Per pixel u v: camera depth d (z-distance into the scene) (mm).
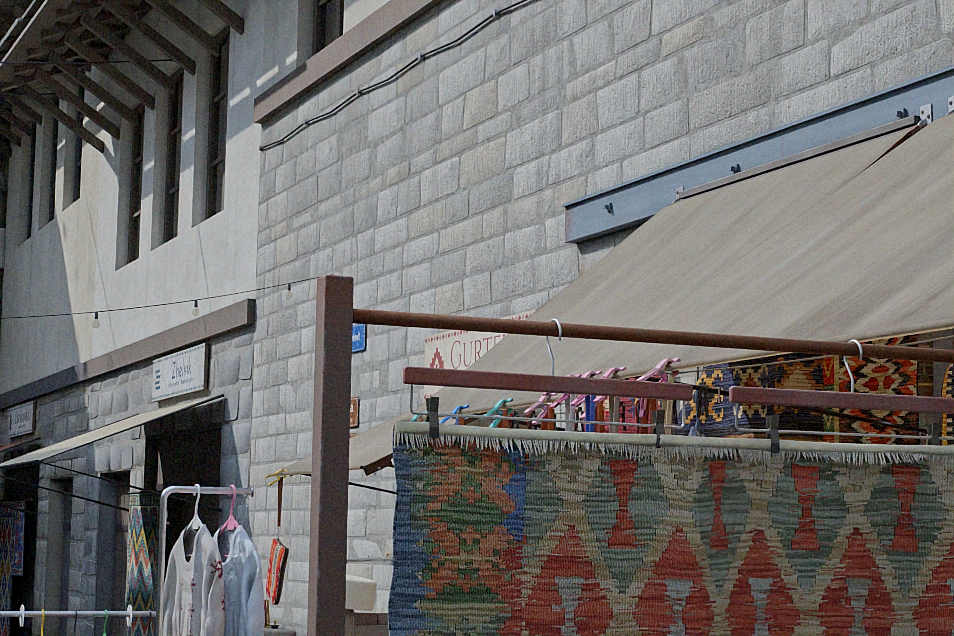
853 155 4796
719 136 5719
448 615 2421
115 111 13355
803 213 4565
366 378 8525
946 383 4512
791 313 3496
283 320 9760
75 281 15080
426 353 7789
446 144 7796
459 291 7561
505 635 2452
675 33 6020
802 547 2660
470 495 2451
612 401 3856
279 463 9666
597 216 6356
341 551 2350
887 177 4244
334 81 9232
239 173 10740
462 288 7538
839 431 4947
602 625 2515
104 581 13647
